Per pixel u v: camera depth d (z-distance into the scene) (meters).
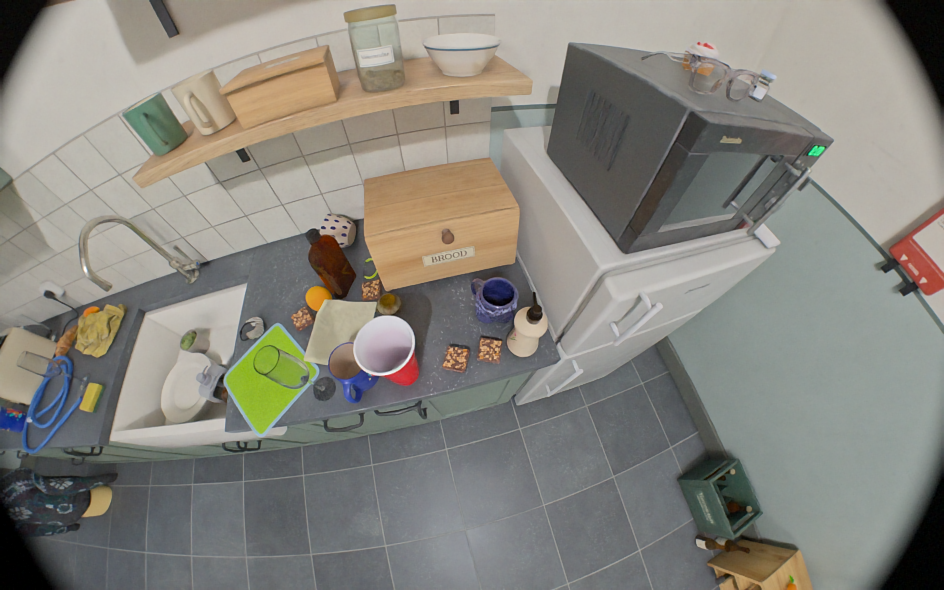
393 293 0.692
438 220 0.587
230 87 0.290
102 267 0.621
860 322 0.495
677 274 0.432
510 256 0.710
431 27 0.468
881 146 0.356
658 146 0.305
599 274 0.455
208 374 0.670
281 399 0.553
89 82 0.286
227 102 0.361
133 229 0.528
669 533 0.986
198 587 0.797
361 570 0.955
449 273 0.701
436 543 1.037
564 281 0.579
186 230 0.667
